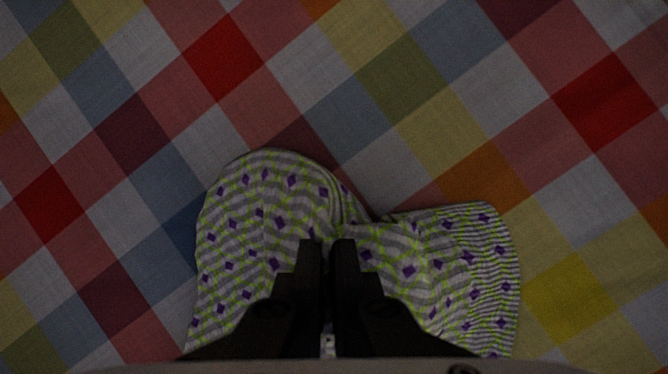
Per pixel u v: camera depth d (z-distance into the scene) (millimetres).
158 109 201
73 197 210
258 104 193
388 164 185
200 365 65
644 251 171
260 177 164
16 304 218
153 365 65
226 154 196
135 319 208
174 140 200
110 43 203
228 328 191
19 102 212
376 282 123
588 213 174
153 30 199
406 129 183
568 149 174
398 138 184
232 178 176
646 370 173
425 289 148
